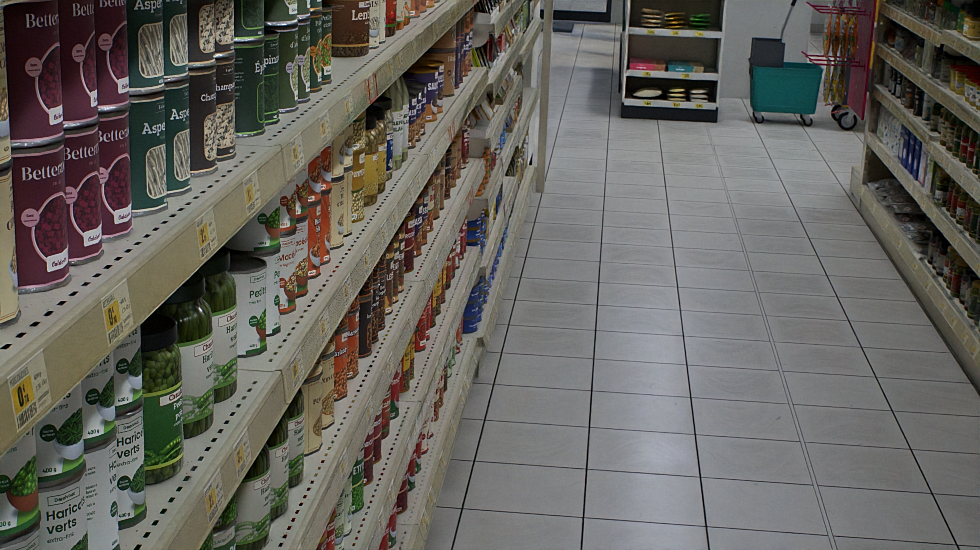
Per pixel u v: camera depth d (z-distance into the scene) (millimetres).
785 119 9385
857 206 7006
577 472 3873
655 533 3539
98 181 1179
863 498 3780
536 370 4630
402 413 3091
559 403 4358
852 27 6686
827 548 3495
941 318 5165
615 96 10040
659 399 4421
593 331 5033
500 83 4545
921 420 4332
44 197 1080
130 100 1296
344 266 2183
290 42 1849
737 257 6050
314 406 2167
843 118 9048
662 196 7099
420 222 3258
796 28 9994
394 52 2468
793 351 4905
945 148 5371
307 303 1999
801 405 4416
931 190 5583
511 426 4168
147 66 1298
